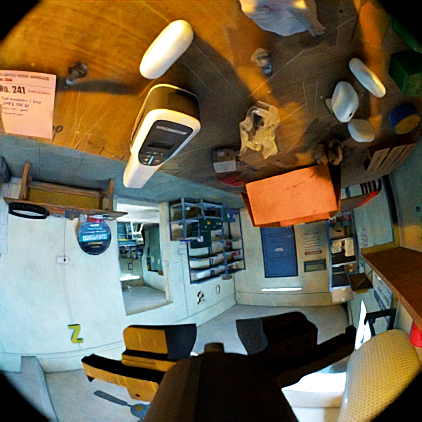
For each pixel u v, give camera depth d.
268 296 4.469
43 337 1.181
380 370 0.126
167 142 0.198
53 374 0.929
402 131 0.175
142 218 5.583
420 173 0.258
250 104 0.215
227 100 0.206
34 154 1.171
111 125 0.218
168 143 0.204
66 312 1.673
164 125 0.166
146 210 4.465
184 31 0.081
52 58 0.077
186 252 3.955
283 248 4.445
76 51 0.086
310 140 0.309
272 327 0.081
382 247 0.521
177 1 0.069
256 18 0.071
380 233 0.806
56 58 0.080
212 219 4.053
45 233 1.745
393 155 0.271
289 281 4.169
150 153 0.217
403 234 0.446
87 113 0.179
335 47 0.099
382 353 0.174
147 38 0.103
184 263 3.833
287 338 0.067
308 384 0.962
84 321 1.850
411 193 0.346
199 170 0.430
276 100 0.205
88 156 1.558
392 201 0.504
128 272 7.976
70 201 2.165
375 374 0.129
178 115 0.159
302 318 0.081
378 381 0.099
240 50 0.129
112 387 1.239
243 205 5.028
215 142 0.311
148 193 3.101
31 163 1.289
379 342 0.224
